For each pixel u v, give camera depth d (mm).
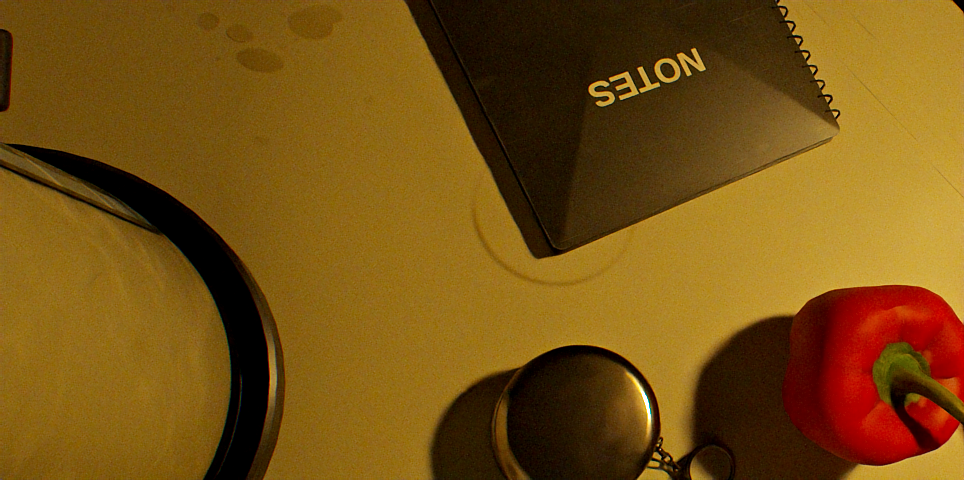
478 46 430
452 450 402
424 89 429
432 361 407
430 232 417
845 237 488
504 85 430
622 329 438
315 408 387
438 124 428
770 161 469
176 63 396
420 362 405
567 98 440
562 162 432
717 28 474
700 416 443
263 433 360
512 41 436
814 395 401
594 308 436
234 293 369
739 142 466
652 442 400
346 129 414
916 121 518
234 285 369
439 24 436
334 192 407
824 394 398
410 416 399
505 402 382
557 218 426
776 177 482
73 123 378
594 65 447
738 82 472
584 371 394
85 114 380
